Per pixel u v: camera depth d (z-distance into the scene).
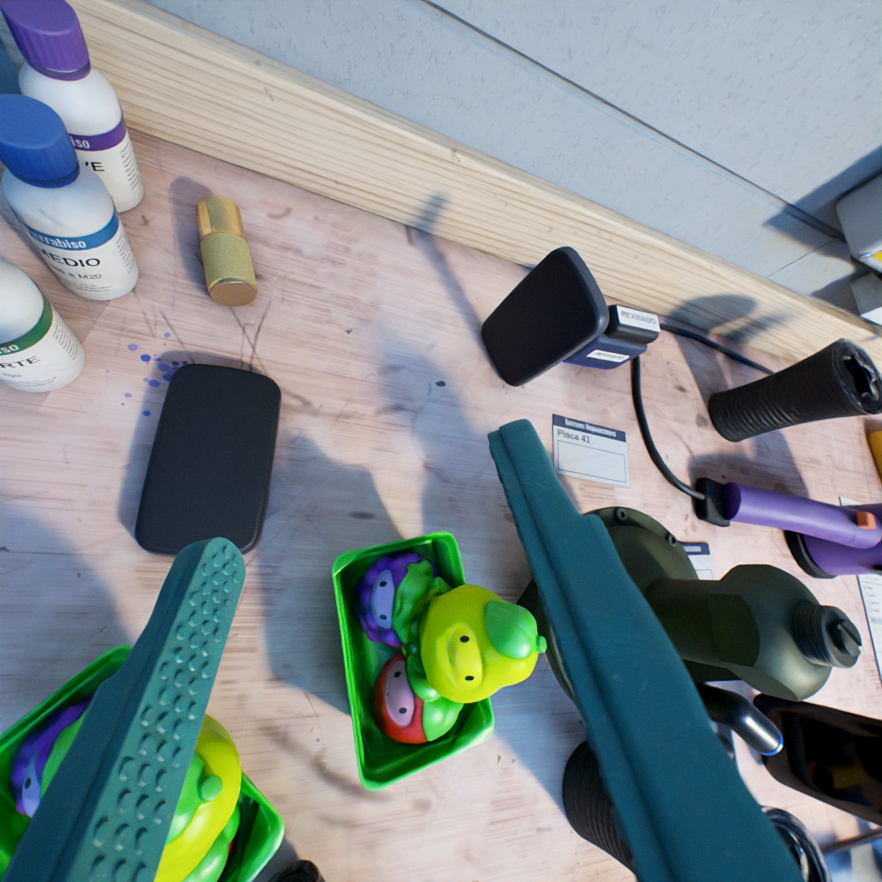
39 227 0.205
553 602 0.066
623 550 0.257
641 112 0.297
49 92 0.213
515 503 0.084
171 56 0.258
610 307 0.355
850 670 0.438
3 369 0.207
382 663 0.232
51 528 0.224
